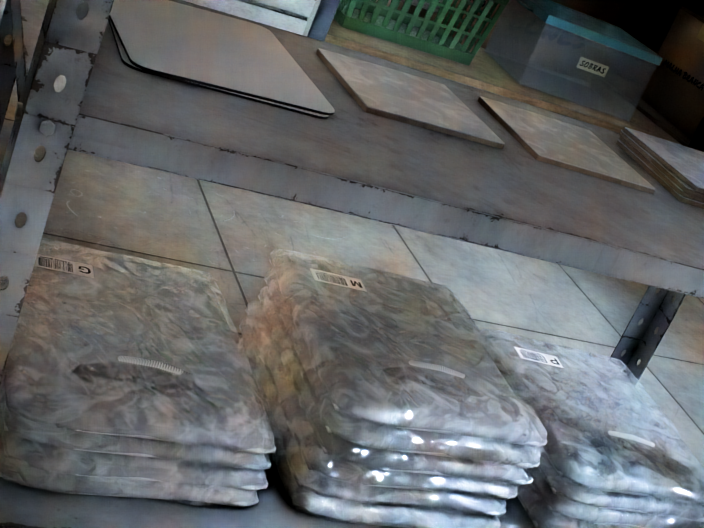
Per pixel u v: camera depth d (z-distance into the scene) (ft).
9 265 2.518
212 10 3.620
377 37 8.591
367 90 3.378
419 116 3.342
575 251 2.990
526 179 3.260
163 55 2.919
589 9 10.072
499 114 3.761
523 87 9.069
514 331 6.356
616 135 4.308
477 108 3.802
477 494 3.619
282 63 3.286
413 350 3.739
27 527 2.924
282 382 3.736
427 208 2.782
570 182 3.422
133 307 3.590
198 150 2.522
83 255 3.779
